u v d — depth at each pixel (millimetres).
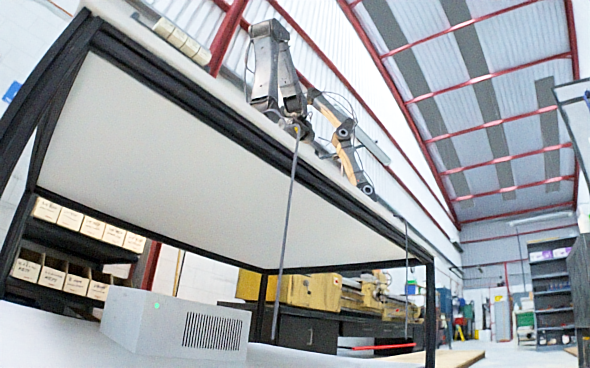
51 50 283
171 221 1208
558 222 11779
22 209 935
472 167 11434
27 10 1798
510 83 8347
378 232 960
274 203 914
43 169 847
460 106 9613
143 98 508
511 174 11283
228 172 755
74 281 1174
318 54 5961
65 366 374
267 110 681
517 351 3964
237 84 3840
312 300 2313
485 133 10153
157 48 403
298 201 883
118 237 1406
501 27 7107
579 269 1548
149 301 723
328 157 4879
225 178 788
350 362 1174
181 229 1304
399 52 8727
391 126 8833
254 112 554
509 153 10541
